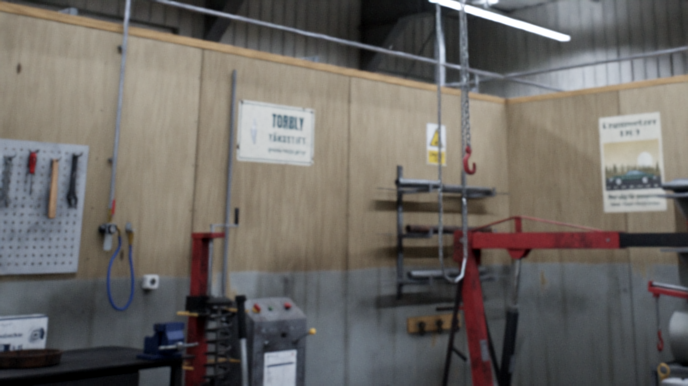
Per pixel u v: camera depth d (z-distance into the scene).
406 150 6.360
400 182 5.853
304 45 12.070
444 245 6.483
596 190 6.672
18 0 9.303
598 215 6.620
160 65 4.959
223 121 5.211
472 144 6.947
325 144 5.784
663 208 6.295
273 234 5.336
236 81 5.335
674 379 4.252
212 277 4.964
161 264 4.742
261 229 5.277
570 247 4.711
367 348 5.738
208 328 4.464
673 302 6.113
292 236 5.442
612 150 6.649
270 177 5.397
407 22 12.451
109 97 4.690
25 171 4.271
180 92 5.025
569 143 6.906
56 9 9.602
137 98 4.814
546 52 13.615
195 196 4.976
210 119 5.145
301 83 5.723
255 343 4.793
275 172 5.433
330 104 5.882
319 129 5.768
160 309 4.691
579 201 6.748
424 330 6.070
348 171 5.897
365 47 6.331
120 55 4.783
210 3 10.847
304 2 12.214
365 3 12.979
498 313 6.811
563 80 13.334
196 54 5.153
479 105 7.106
